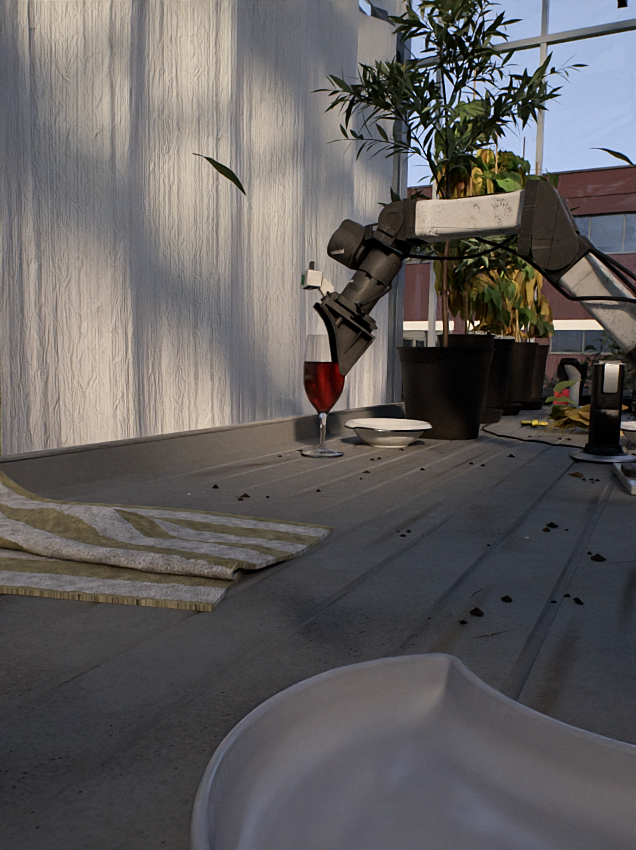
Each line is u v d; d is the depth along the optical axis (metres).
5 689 0.324
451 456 1.181
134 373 1.978
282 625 0.410
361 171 3.505
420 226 1.039
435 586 0.486
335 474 0.956
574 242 0.919
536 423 1.716
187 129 2.212
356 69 3.205
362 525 0.673
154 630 0.402
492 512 0.730
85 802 0.243
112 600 0.441
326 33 3.032
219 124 2.280
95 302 1.867
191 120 2.217
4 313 1.638
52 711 0.305
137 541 0.544
